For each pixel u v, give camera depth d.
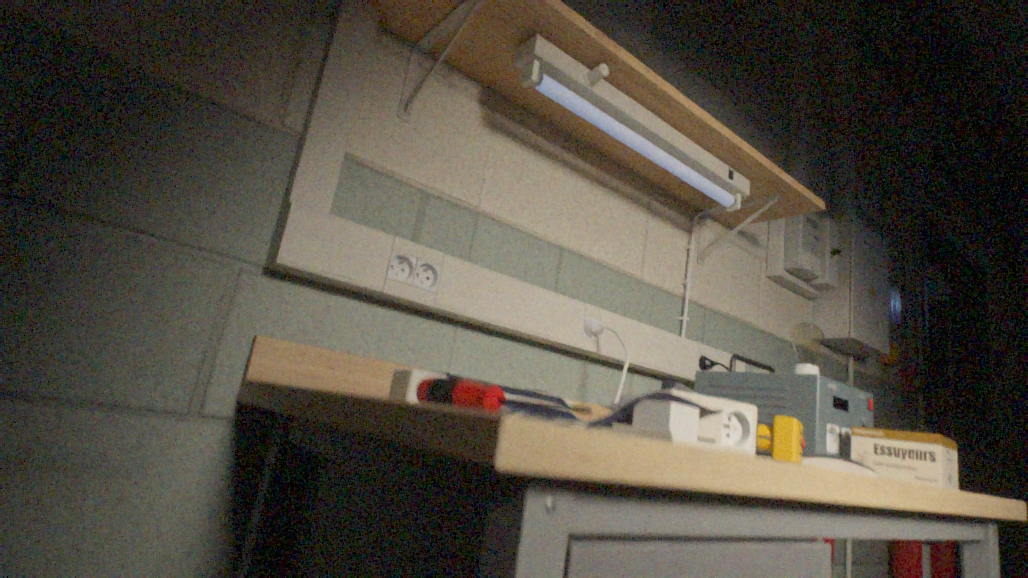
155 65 0.752
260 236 0.813
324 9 0.909
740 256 1.610
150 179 0.736
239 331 0.783
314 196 0.830
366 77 0.940
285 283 0.828
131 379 0.702
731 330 1.544
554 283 1.159
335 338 0.865
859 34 2.343
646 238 1.361
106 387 0.686
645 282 1.342
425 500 0.523
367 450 0.560
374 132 0.939
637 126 1.079
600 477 0.357
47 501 0.643
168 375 0.727
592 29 0.911
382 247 0.868
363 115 0.930
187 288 0.750
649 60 1.432
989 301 3.198
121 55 0.729
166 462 0.716
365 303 0.901
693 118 1.089
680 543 0.448
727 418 0.704
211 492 0.744
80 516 0.659
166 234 0.741
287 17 0.869
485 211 1.069
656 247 1.376
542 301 1.058
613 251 1.278
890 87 2.529
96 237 0.694
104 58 0.720
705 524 0.479
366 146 0.928
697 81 1.560
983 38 2.625
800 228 1.656
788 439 0.730
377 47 0.958
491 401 0.500
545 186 1.168
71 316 0.672
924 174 2.715
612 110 1.039
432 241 0.988
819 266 1.691
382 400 0.436
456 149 1.038
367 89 0.939
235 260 0.792
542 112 1.150
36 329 0.651
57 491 0.649
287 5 0.871
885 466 0.881
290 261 0.781
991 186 3.492
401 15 0.931
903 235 2.446
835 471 0.555
